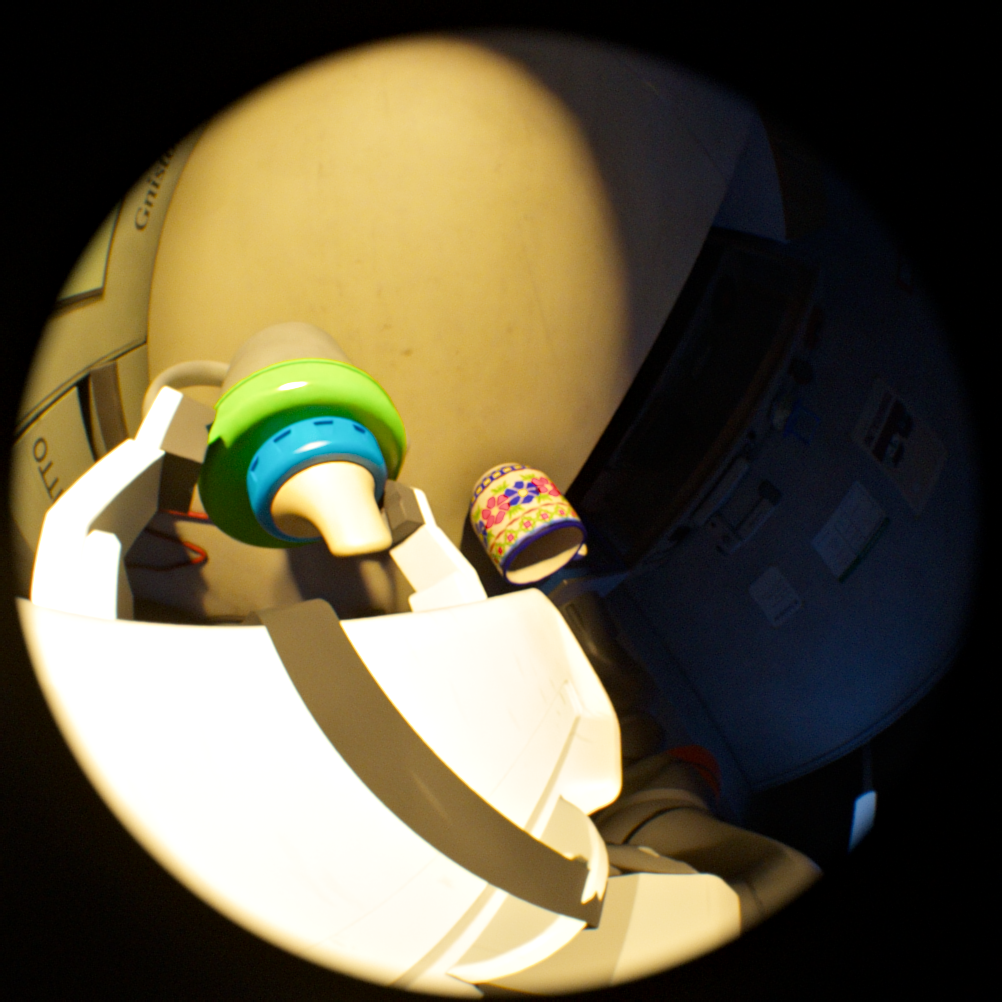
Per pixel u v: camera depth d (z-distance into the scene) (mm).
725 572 1178
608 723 77
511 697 55
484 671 54
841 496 613
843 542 598
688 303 1124
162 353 63
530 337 185
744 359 989
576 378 229
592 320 190
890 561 333
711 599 1234
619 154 71
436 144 56
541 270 146
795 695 658
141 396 61
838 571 609
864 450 471
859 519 519
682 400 1284
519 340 184
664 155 64
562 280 156
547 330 185
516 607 88
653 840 77
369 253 101
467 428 223
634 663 637
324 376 53
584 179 92
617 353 223
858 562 509
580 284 162
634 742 356
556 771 50
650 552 1169
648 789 155
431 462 232
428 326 152
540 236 126
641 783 224
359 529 53
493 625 68
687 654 1309
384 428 74
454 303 146
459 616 60
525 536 205
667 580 1492
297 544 87
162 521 123
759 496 1022
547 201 105
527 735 50
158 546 130
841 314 371
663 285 178
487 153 68
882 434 357
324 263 93
